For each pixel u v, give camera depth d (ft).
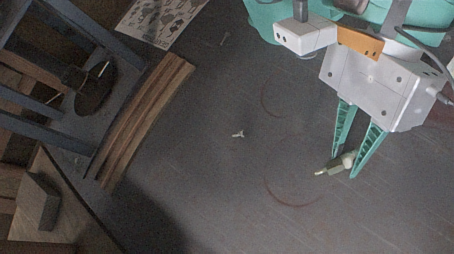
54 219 1.316
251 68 1.351
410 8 0.669
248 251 1.310
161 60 1.362
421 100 0.908
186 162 1.331
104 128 1.326
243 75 1.350
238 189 1.323
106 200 1.326
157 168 1.331
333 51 0.897
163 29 1.373
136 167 1.332
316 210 1.317
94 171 1.305
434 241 1.310
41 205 1.203
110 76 1.282
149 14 1.383
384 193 1.319
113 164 1.281
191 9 1.377
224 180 1.325
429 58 1.267
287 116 1.337
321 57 1.351
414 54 0.830
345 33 0.632
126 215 1.321
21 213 1.329
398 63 0.798
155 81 1.313
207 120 1.340
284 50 1.354
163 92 1.321
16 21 0.483
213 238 1.313
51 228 1.309
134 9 1.389
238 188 1.323
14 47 0.636
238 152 1.331
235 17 1.369
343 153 1.250
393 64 0.805
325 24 0.568
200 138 1.336
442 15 0.704
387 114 0.910
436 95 0.872
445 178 1.321
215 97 1.345
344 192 1.320
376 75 0.857
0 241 0.781
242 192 1.322
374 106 0.922
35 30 2.278
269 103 1.341
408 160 1.325
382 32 0.697
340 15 1.337
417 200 1.317
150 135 1.340
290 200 1.319
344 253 1.309
